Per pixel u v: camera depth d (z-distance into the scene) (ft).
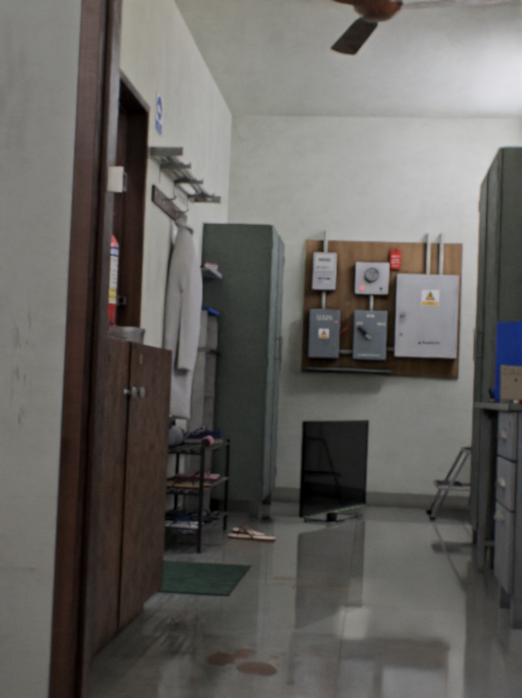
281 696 8.727
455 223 24.228
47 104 6.448
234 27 18.869
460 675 9.620
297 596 13.045
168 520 17.334
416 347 23.781
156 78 16.564
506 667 9.976
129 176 16.019
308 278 24.463
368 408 24.247
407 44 19.405
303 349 24.401
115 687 8.794
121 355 9.540
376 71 21.092
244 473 21.059
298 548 17.077
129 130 16.051
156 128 16.643
